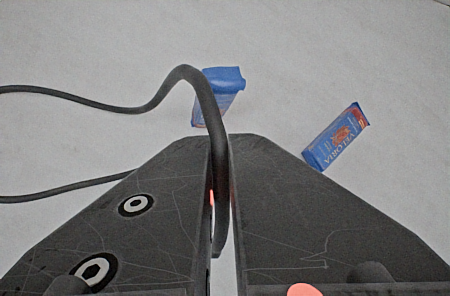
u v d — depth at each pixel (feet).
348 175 1.089
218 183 0.299
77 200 0.824
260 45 1.088
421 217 1.146
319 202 0.171
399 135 1.193
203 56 1.015
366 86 1.193
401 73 1.260
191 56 1.003
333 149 1.004
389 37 1.281
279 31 1.124
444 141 1.256
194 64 1.000
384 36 1.273
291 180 0.200
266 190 0.188
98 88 0.897
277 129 1.042
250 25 1.093
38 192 0.786
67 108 0.862
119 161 0.874
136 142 0.898
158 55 0.970
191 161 0.243
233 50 1.053
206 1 1.059
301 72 1.117
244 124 1.010
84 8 0.931
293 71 1.108
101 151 0.866
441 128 1.265
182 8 1.027
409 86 1.259
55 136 0.839
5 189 0.781
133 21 0.968
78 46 0.904
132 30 0.962
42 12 0.893
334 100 1.135
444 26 1.395
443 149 1.246
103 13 0.945
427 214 1.157
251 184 0.197
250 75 1.053
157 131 0.923
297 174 0.209
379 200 1.107
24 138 0.816
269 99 1.056
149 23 0.983
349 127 1.039
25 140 0.816
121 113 0.828
